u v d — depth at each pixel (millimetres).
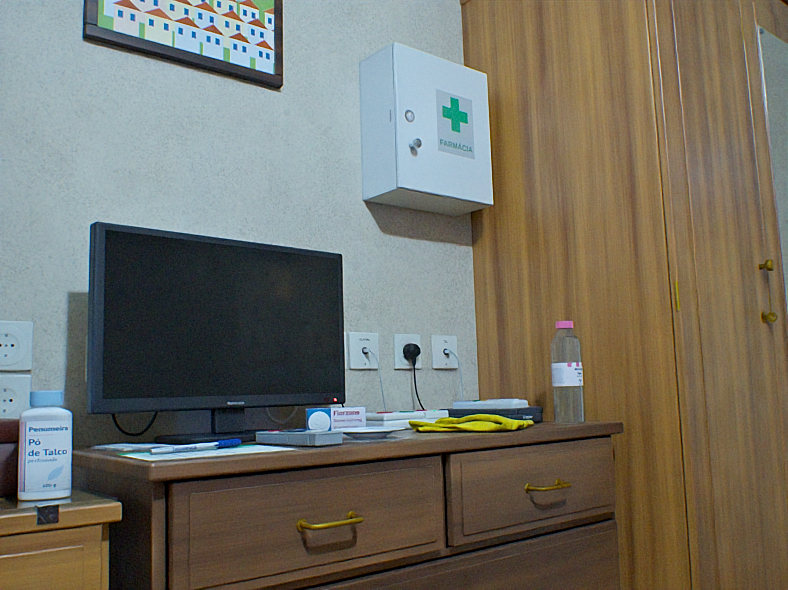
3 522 800
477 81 1829
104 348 1157
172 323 1241
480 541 1260
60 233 1292
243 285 1345
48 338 1260
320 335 1453
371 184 1706
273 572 986
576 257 1686
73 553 842
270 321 1376
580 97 1700
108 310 1168
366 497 1096
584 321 1659
